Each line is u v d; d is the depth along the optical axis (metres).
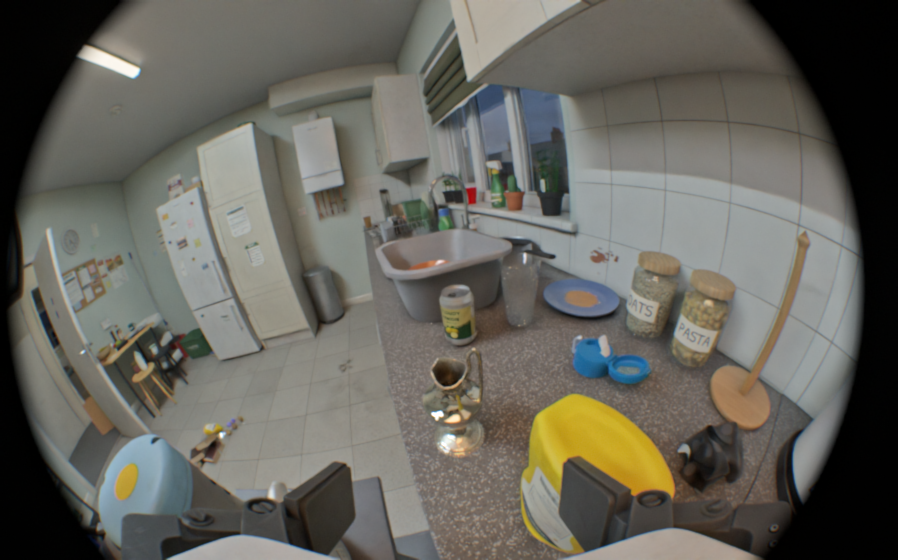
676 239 0.346
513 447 0.266
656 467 0.065
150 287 1.860
